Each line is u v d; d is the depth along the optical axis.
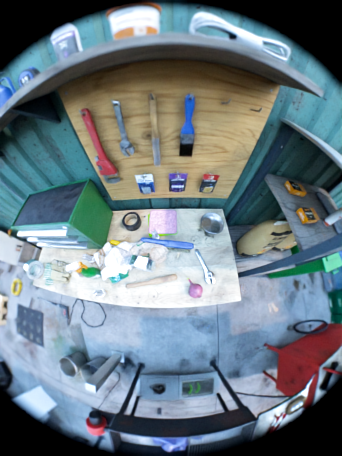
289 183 0.425
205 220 0.726
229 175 0.534
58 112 0.242
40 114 0.182
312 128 0.222
